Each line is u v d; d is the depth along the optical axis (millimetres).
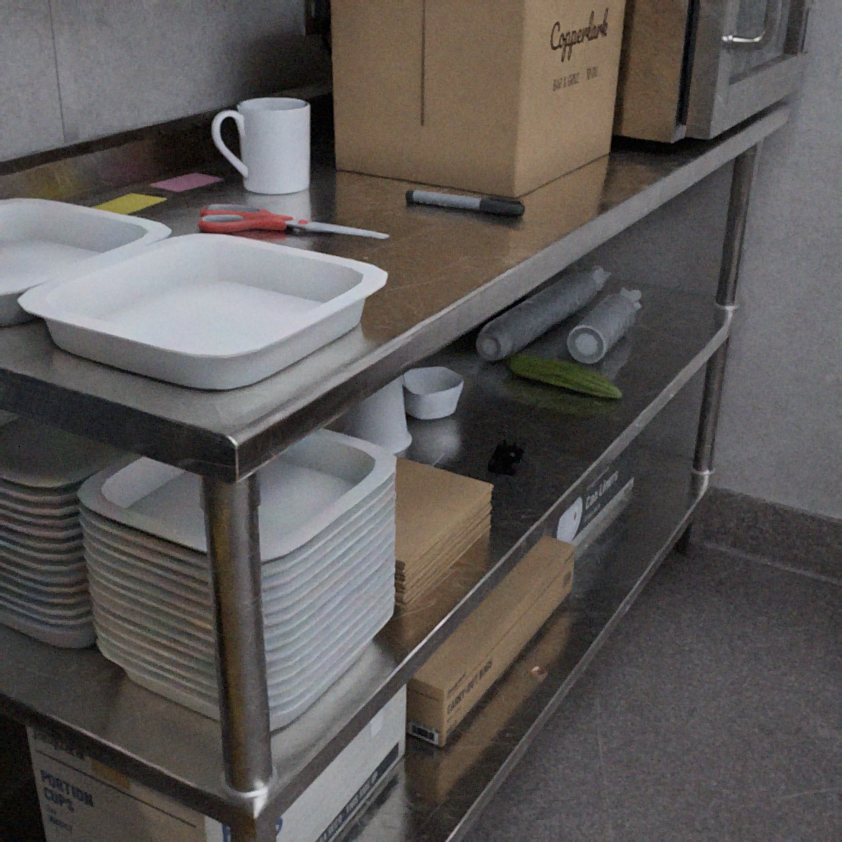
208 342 882
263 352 809
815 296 2042
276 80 1587
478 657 1520
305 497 1069
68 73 1257
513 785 1708
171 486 1082
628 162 1483
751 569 2256
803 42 1812
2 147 1206
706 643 2035
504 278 1060
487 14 1230
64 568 1045
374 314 956
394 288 1016
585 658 1676
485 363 1789
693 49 1457
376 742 1383
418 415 1584
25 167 1187
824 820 1653
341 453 1096
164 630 981
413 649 1130
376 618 1087
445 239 1154
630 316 1877
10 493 1025
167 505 1050
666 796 1693
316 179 1366
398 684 1109
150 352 808
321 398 825
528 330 1808
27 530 1033
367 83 1339
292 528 1018
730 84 1520
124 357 826
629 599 1821
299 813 1238
